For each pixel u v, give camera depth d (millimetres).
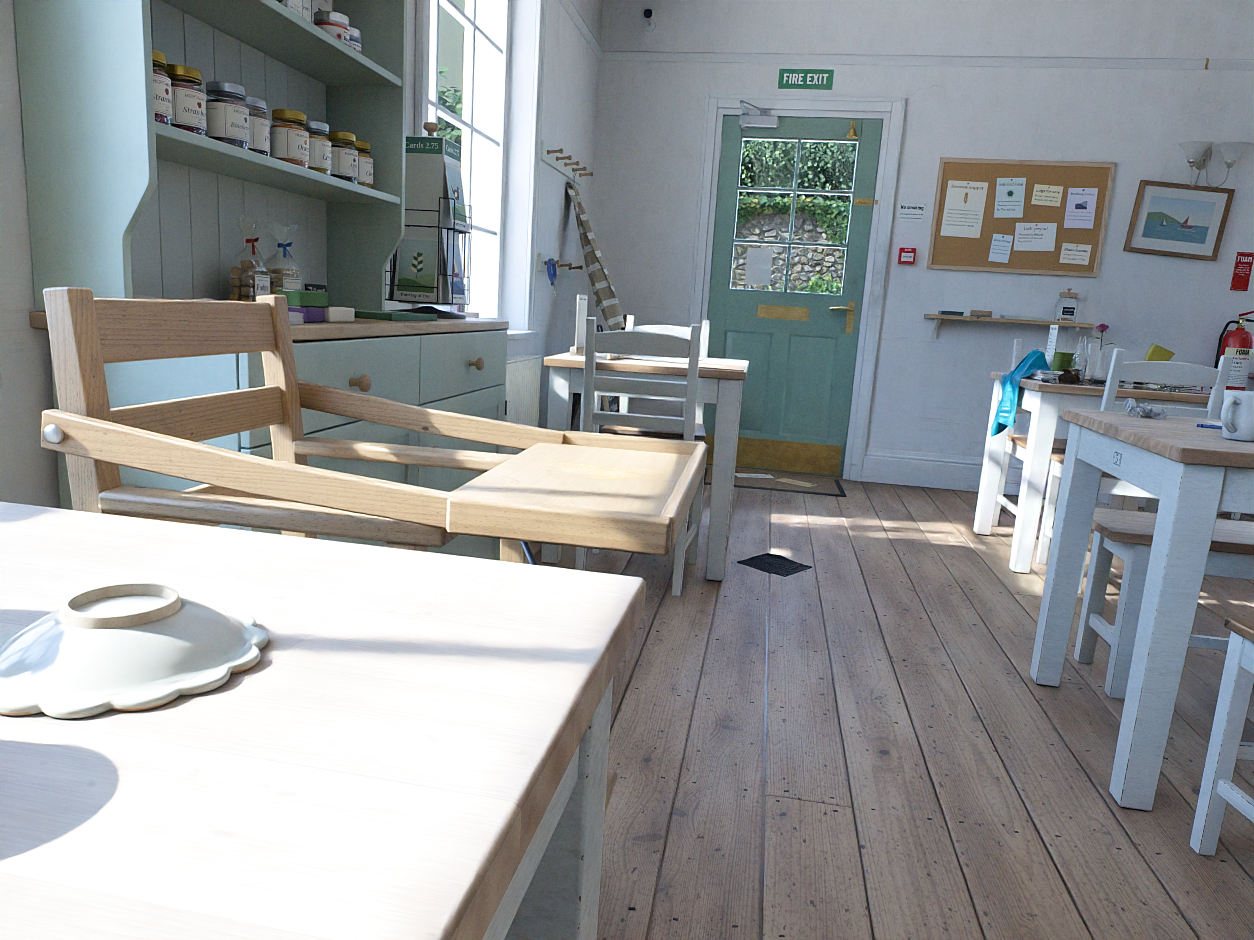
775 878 1476
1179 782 1884
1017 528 3403
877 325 4958
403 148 2088
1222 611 3093
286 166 1616
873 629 2693
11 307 1301
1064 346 4833
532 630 521
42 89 1271
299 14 1707
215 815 323
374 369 1709
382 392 1754
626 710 2053
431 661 469
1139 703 1716
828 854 1551
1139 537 2196
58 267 1319
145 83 1243
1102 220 4671
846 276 4968
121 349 852
